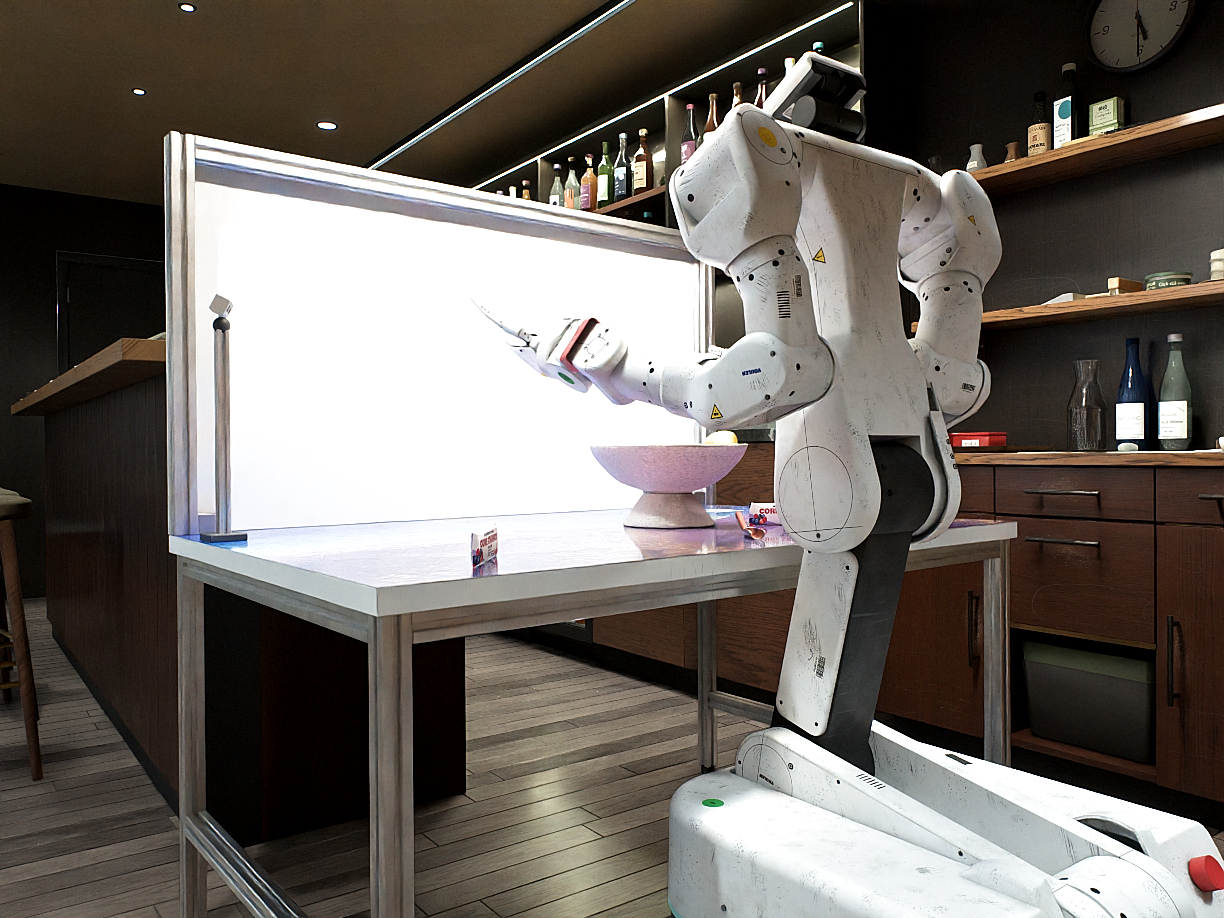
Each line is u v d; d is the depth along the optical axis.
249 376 1.748
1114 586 2.185
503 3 3.328
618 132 4.156
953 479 1.274
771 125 1.148
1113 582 2.187
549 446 2.177
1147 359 2.493
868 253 1.265
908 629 2.646
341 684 2.137
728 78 3.563
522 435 2.130
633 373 1.261
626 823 2.127
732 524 1.796
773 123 1.153
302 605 1.203
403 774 1.015
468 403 2.042
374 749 1.018
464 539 1.524
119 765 2.550
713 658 2.450
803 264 1.107
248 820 2.015
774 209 1.093
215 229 1.709
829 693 1.273
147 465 2.321
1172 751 2.086
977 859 1.050
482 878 1.857
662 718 2.962
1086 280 2.622
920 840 1.110
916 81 3.064
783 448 1.264
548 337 1.430
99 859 1.957
